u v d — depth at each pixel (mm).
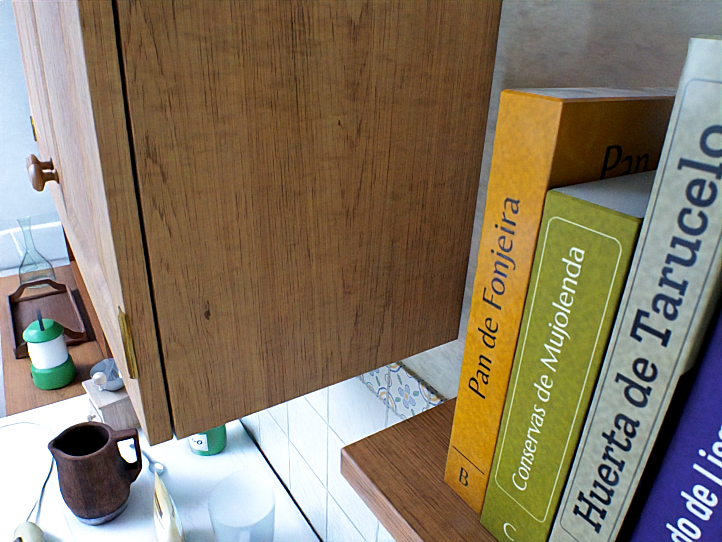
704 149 143
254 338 401
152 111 299
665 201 155
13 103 1928
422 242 463
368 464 306
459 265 503
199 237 345
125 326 338
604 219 177
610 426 188
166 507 861
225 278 368
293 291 405
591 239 183
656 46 322
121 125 294
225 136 329
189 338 370
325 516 954
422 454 315
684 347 159
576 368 199
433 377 598
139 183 311
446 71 406
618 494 191
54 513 1011
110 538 970
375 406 709
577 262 189
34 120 958
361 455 313
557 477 219
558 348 205
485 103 442
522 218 210
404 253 456
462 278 513
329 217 397
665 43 317
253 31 313
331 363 457
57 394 1340
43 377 1334
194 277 354
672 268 157
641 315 169
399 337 494
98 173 308
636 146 222
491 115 448
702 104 140
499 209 220
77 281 1880
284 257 389
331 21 339
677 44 311
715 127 139
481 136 454
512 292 223
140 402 372
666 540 183
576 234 187
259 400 427
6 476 1086
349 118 374
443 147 435
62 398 1327
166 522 862
